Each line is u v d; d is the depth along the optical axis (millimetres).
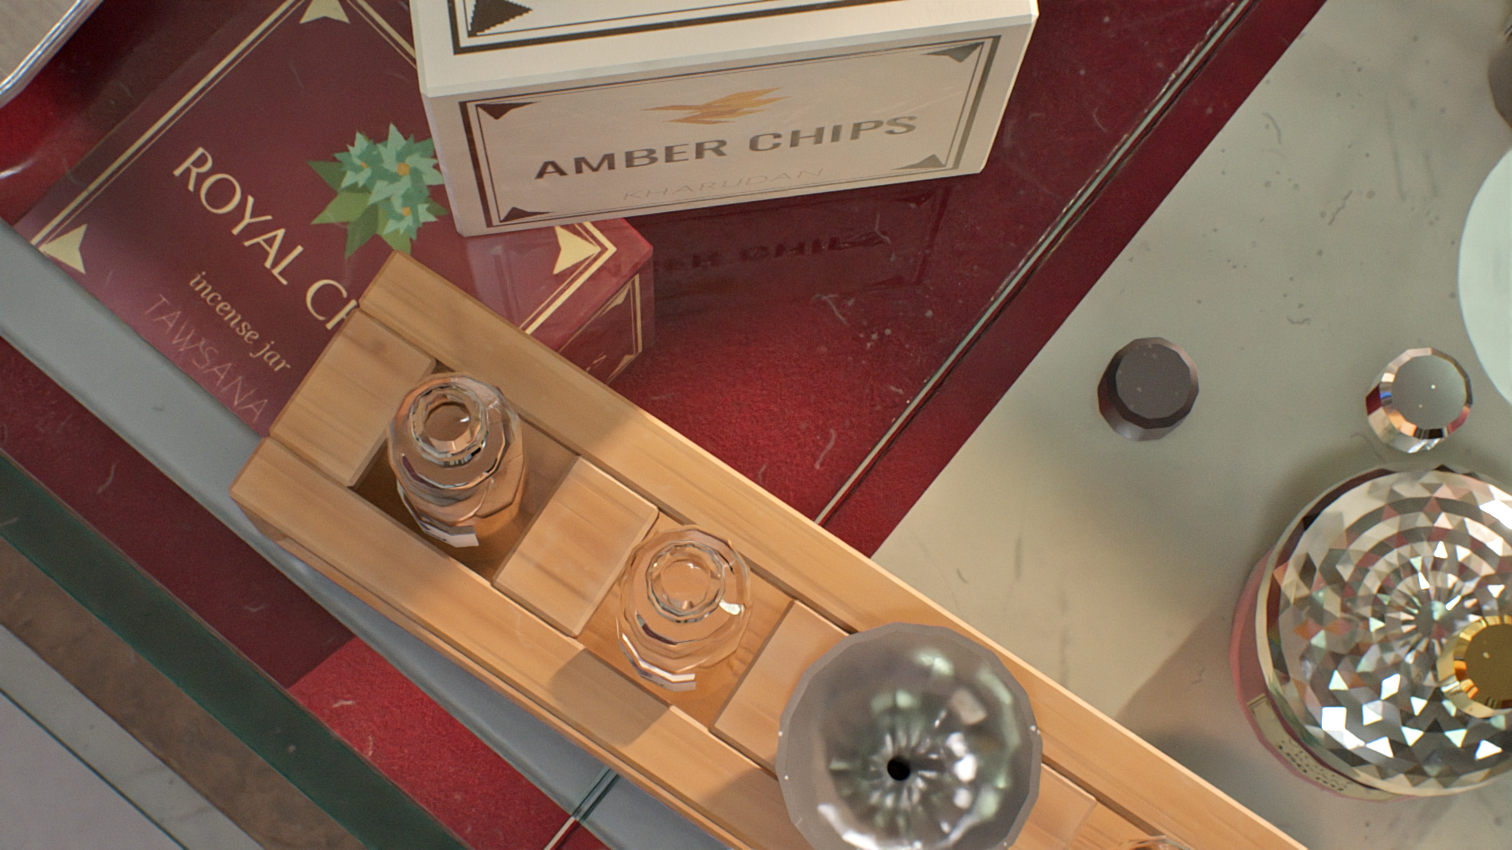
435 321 482
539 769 519
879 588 477
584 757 519
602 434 480
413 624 504
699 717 502
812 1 447
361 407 480
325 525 476
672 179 503
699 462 479
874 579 477
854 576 477
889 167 514
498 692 506
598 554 477
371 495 508
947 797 471
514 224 517
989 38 452
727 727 472
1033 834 470
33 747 1370
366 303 483
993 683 465
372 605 505
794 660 474
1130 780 472
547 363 482
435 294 483
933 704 472
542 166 486
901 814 472
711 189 512
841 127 487
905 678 470
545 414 480
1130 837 500
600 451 479
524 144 473
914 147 504
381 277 483
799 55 448
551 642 474
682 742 472
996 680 464
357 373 481
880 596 476
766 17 446
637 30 445
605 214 519
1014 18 447
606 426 480
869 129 490
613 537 477
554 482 509
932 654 467
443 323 482
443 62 444
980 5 447
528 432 510
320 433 479
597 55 445
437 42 445
